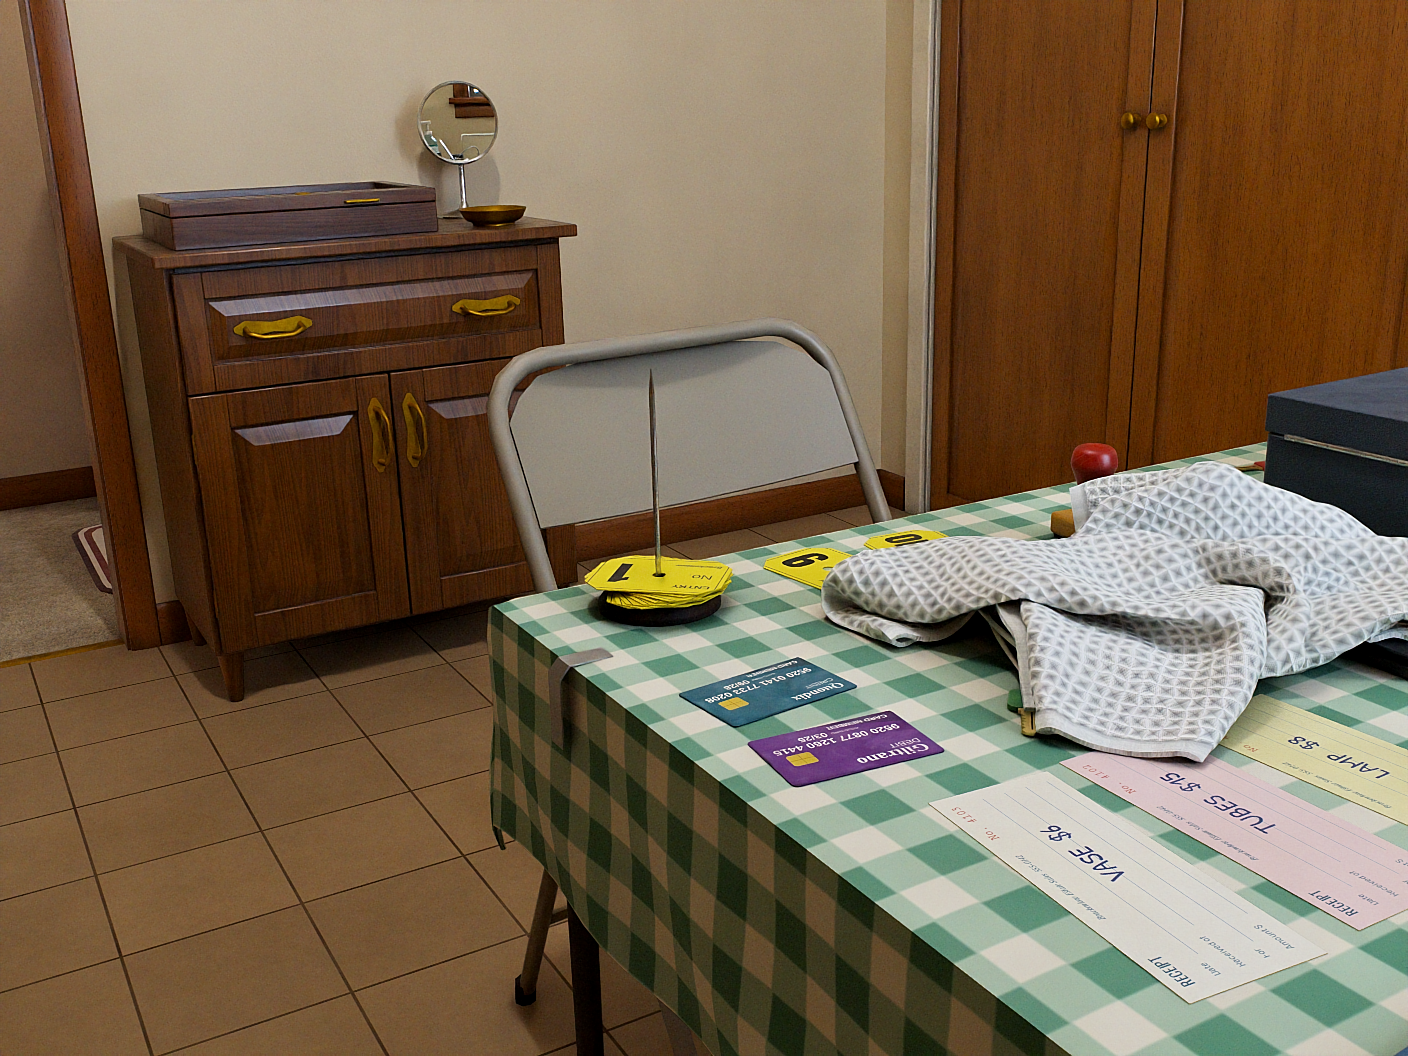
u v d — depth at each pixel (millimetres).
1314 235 2419
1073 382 2981
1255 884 581
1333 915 558
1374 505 995
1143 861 600
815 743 714
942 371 3350
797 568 974
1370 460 992
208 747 2354
